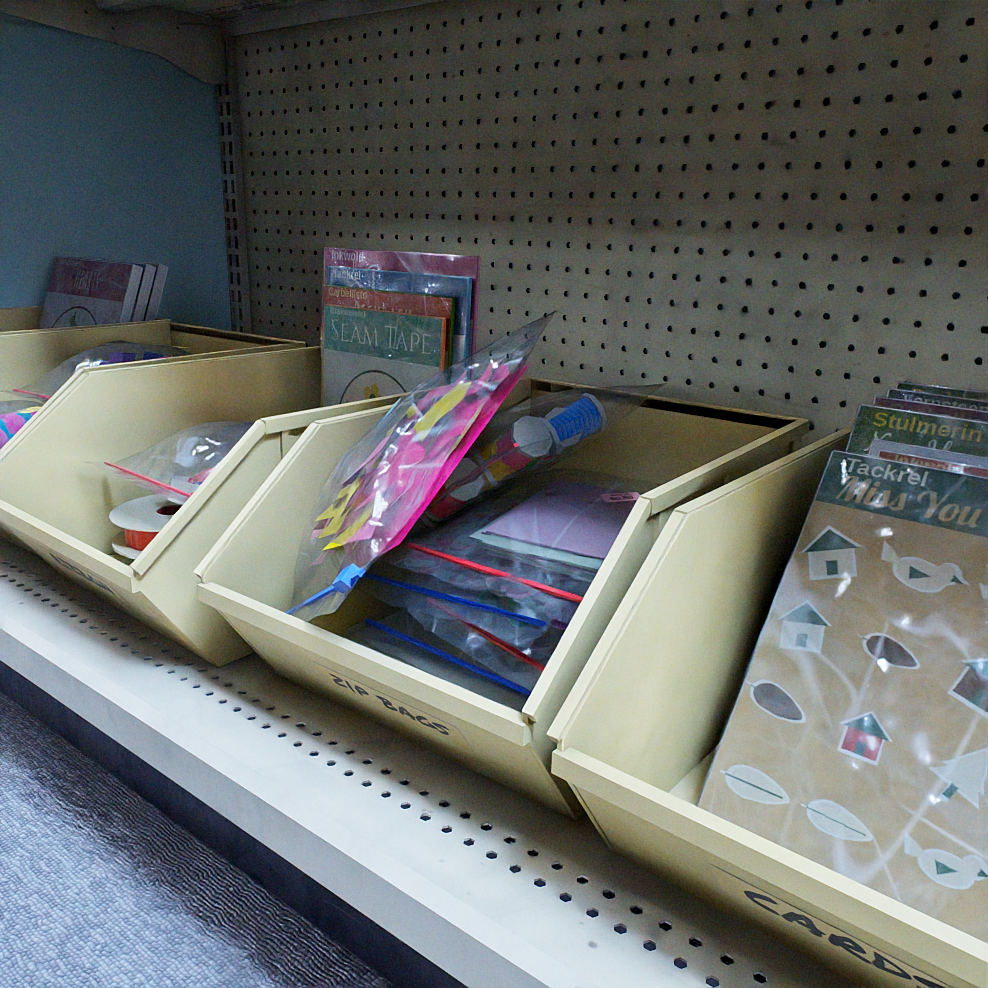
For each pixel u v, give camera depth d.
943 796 0.345
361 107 1.059
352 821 0.389
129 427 0.660
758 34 0.758
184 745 0.447
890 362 0.750
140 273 0.937
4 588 0.616
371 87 1.042
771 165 0.775
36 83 1.021
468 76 0.953
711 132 0.802
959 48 0.670
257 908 0.554
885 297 0.741
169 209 1.185
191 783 0.449
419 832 0.383
